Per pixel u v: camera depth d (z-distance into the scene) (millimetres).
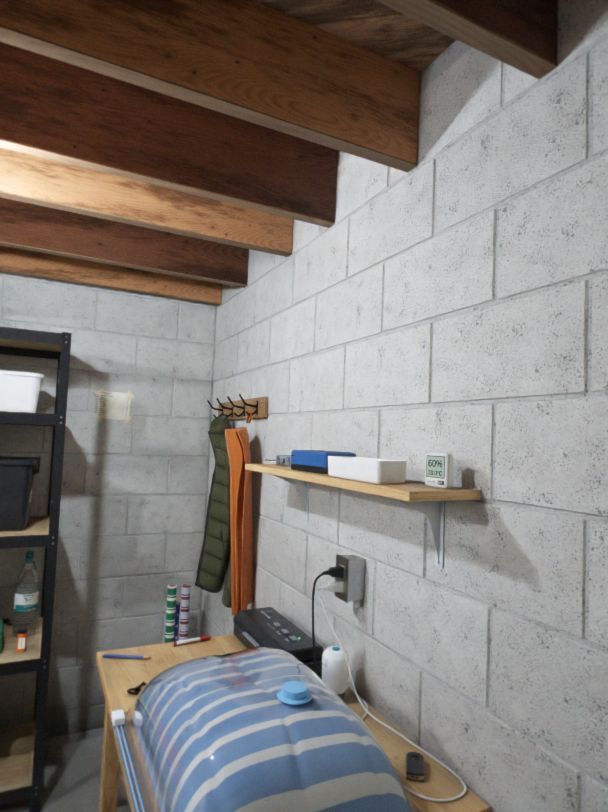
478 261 1118
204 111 1521
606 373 848
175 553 2732
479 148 1139
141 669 1504
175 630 2560
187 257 2315
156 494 2704
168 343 2752
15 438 2426
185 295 2709
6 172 1582
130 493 2644
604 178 871
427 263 1270
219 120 1540
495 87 1107
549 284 957
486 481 1062
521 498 980
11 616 2395
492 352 1067
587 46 916
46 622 2005
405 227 1359
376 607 1371
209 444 2837
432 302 1245
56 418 2044
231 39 1117
